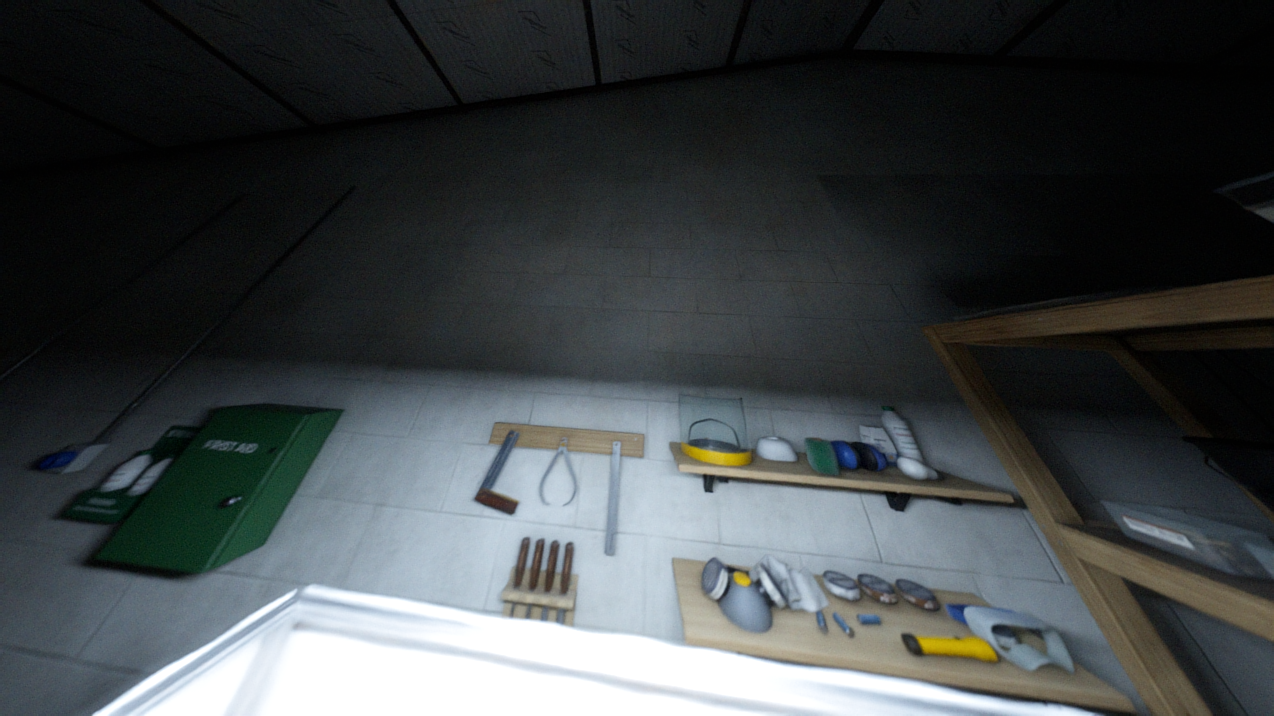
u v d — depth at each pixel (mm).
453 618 438
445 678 410
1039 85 2329
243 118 2356
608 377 1141
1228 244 1337
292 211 1911
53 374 1293
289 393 1178
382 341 1295
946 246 1425
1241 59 2157
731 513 875
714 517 872
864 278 1343
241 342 1335
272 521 913
